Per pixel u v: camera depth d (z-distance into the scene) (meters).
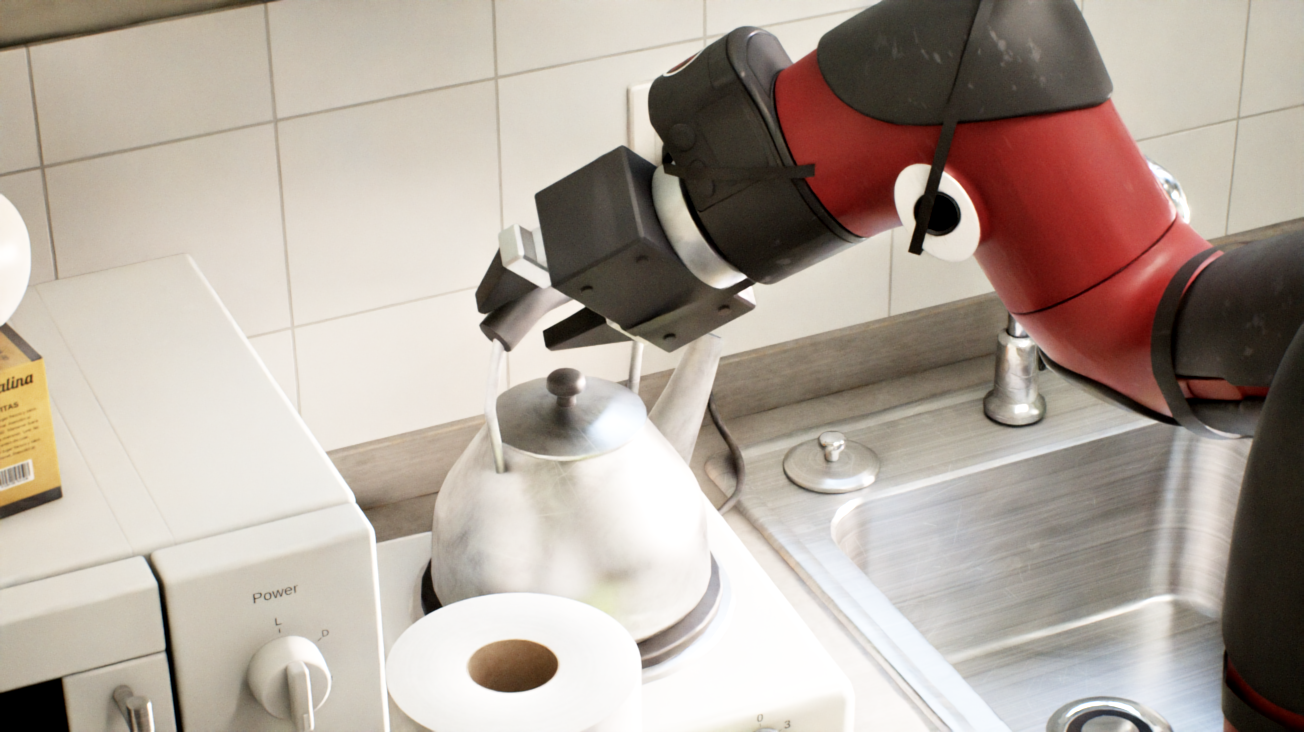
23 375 1.342
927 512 1.886
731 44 1.160
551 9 1.743
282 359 1.776
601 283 1.192
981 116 1.106
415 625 1.339
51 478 1.378
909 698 1.662
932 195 1.125
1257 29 2.009
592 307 1.208
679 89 1.165
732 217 1.162
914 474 1.882
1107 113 1.132
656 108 1.169
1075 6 1.129
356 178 1.738
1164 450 1.958
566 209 1.198
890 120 1.117
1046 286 1.136
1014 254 1.135
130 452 1.427
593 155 1.808
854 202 1.146
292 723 1.400
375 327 1.796
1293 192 2.102
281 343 1.770
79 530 1.362
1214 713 1.887
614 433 1.562
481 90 1.748
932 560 1.904
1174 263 1.132
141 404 1.470
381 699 1.418
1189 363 1.064
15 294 1.343
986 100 1.103
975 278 2.001
